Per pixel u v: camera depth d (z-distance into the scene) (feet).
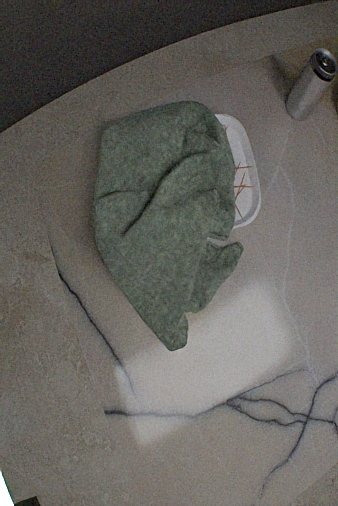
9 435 1.655
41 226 1.893
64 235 1.875
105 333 1.776
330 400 1.705
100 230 1.415
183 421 1.691
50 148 1.989
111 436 1.677
